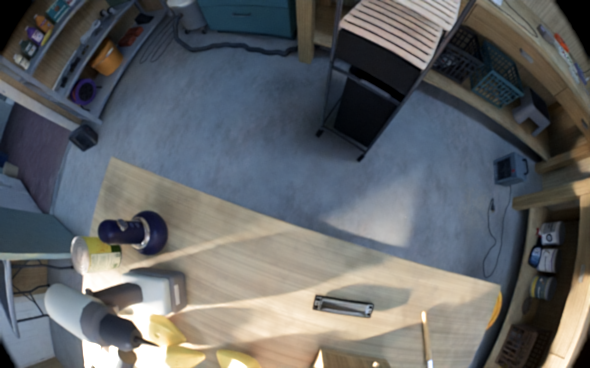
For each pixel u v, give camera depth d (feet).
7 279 1.563
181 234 1.265
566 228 2.484
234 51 4.580
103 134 4.490
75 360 3.496
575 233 2.117
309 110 4.226
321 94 4.272
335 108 4.210
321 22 3.938
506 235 3.613
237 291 1.201
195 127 4.302
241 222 1.259
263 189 4.034
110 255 1.136
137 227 1.008
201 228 1.264
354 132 3.481
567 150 2.628
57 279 3.949
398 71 1.803
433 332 1.092
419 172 3.944
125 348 0.466
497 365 2.576
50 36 1.810
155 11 4.829
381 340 1.112
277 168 4.079
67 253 3.089
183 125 4.330
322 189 3.984
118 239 0.852
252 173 4.088
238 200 4.026
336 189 3.973
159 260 1.246
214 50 4.630
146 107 4.491
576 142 2.227
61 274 3.968
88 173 4.348
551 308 2.217
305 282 1.193
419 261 3.696
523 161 3.070
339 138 4.112
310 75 4.357
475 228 3.706
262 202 4.000
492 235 3.648
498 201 3.747
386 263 1.185
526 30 1.195
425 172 3.938
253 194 4.029
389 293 1.157
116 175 1.355
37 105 2.752
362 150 3.719
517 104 3.481
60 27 1.840
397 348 1.094
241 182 4.073
